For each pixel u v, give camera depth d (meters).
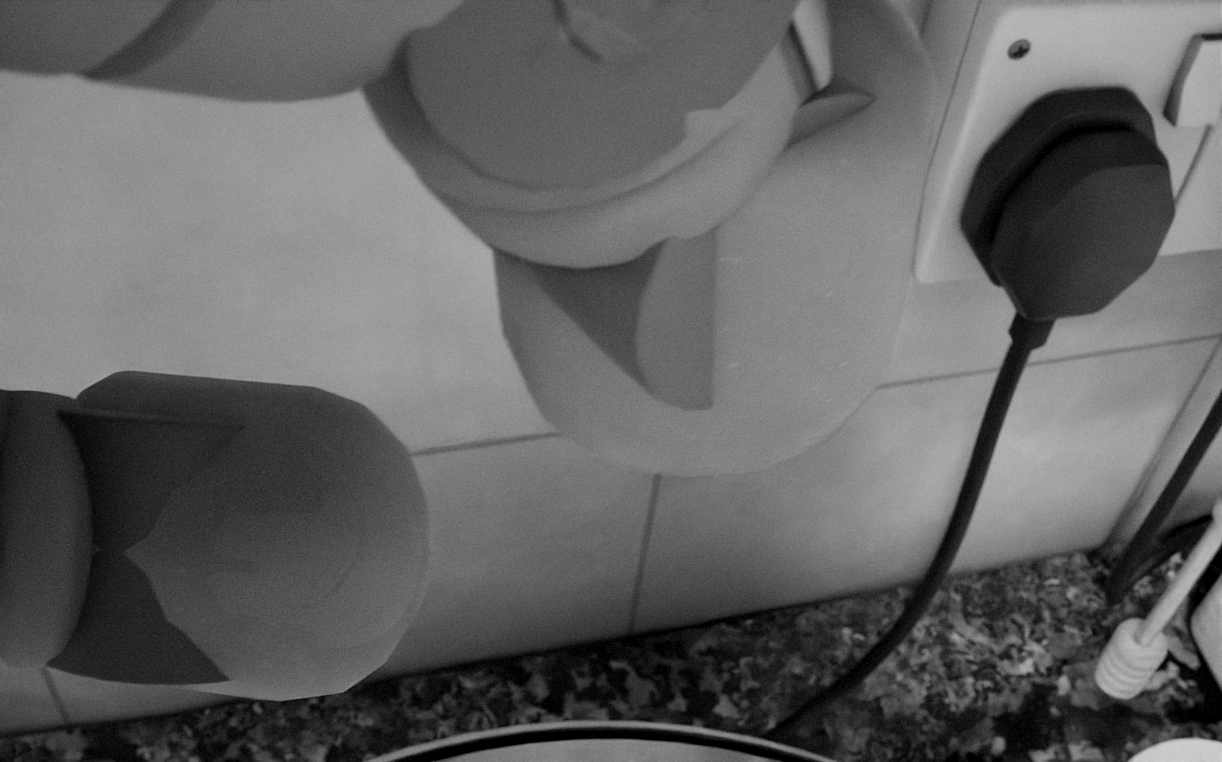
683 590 0.509
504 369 0.395
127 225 0.322
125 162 0.309
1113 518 0.560
